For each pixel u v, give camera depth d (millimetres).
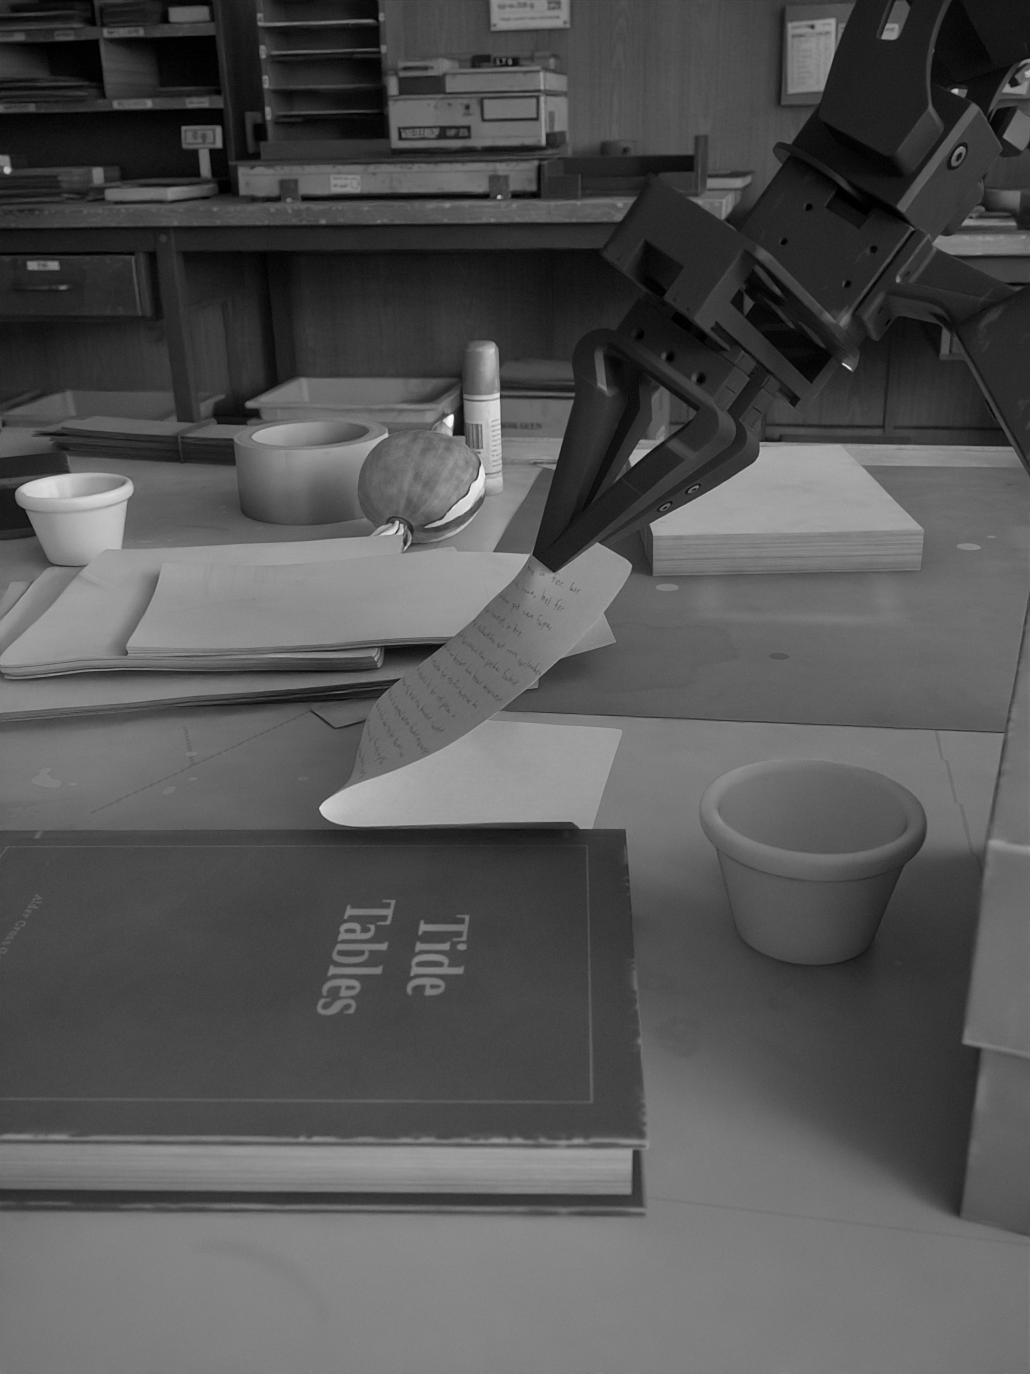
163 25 2886
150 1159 312
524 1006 346
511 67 2763
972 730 546
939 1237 300
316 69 2894
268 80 2793
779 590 713
